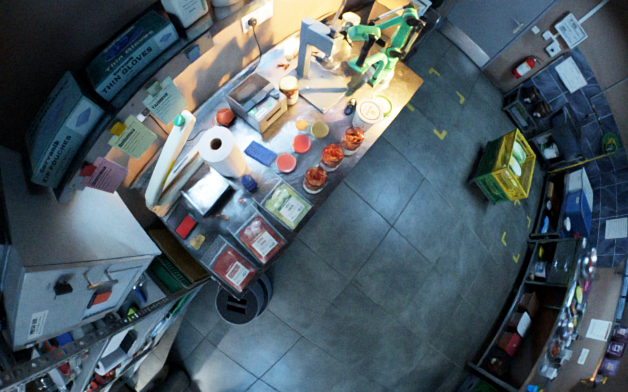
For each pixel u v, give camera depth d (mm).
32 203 237
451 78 2179
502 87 2226
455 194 1929
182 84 698
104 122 322
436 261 1812
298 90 955
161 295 954
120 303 553
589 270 1026
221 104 924
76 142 289
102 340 429
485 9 1531
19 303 136
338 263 1730
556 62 1218
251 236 820
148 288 950
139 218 1016
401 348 1662
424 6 1031
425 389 1605
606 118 911
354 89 998
